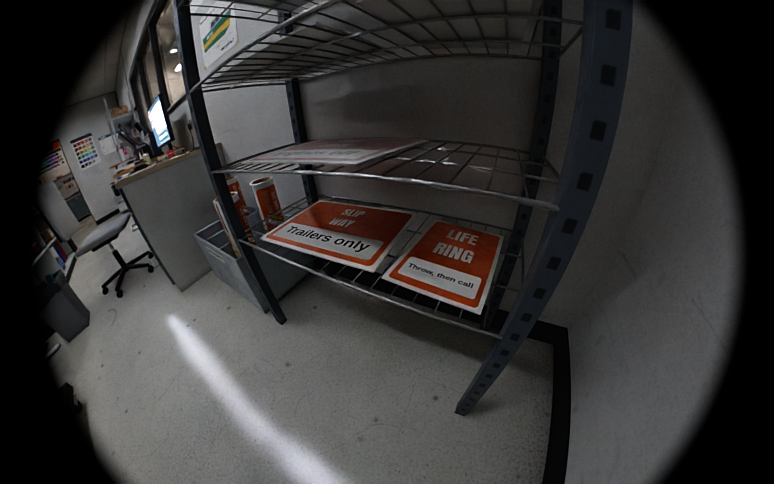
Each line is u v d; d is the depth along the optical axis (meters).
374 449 0.509
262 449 0.482
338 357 0.771
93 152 2.247
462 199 0.638
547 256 0.223
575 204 0.179
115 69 1.571
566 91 0.353
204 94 0.915
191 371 0.665
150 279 1.156
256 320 0.910
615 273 0.452
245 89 0.770
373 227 0.627
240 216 0.759
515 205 0.568
